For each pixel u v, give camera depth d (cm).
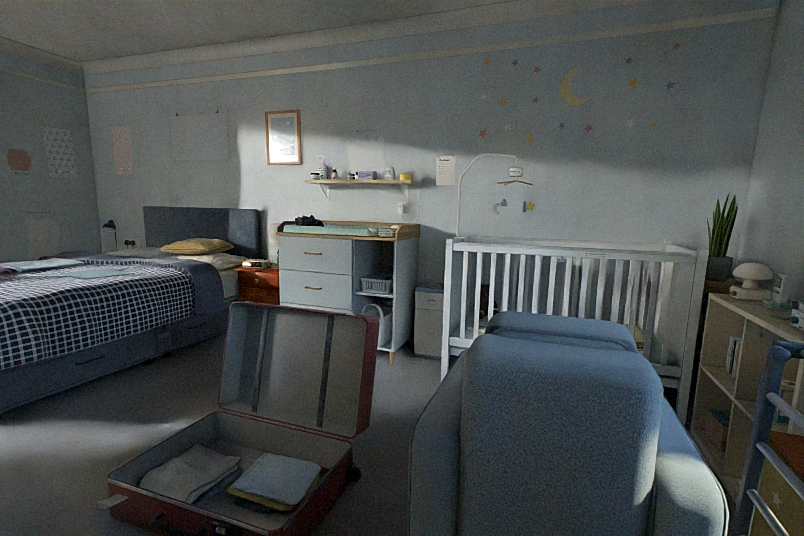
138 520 138.6
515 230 292.2
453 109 295.5
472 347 88.8
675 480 77.6
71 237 416.0
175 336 290.9
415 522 95.6
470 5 271.8
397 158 315.2
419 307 294.9
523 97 278.4
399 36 301.2
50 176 395.7
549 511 84.5
